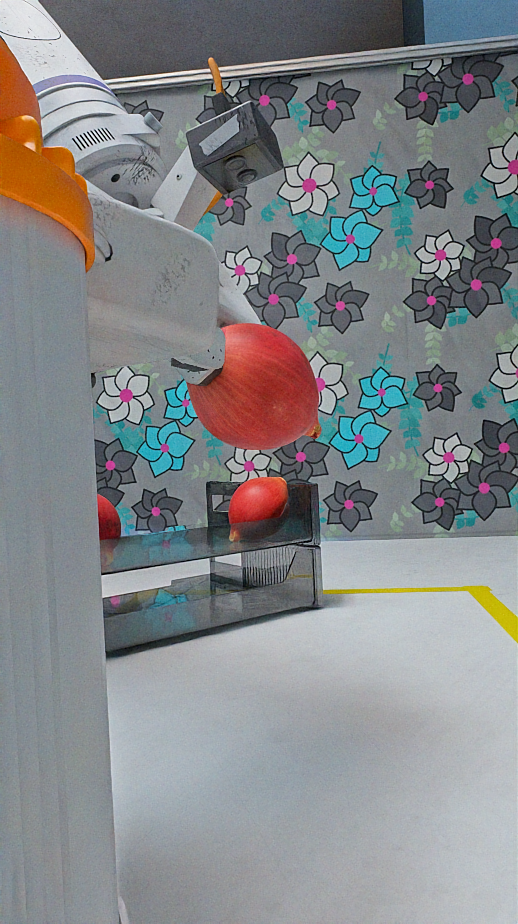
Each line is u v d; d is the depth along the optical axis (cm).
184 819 34.8
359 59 128.1
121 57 257.4
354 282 131.2
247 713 48.4
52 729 7.9
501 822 33.2
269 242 132.9
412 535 131.3
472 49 125.9
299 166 131.8
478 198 128.3
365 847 31.7
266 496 76.3
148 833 33.7
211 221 134.0
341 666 57.7
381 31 248.7
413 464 130.9
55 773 7.9
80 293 9.0
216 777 39.1
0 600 7.2
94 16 232.7
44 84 38.1
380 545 124.7
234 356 34.9
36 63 38.6
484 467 129.4
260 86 132.3
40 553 7.8
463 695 49.9
